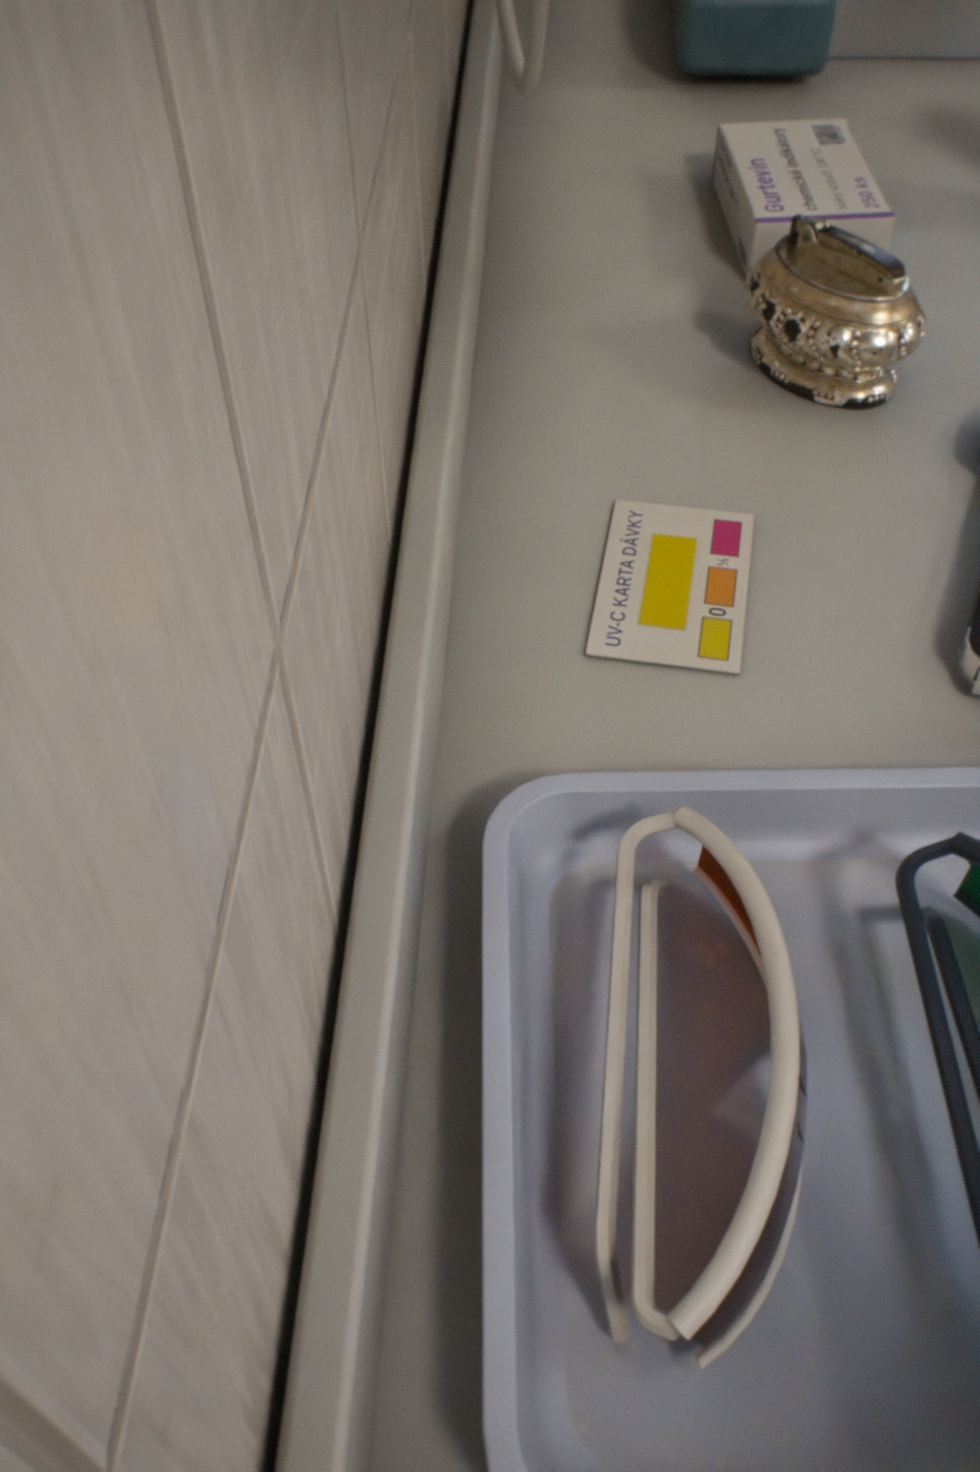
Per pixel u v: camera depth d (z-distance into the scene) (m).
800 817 0.405
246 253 0.227
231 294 0.218
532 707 0.453
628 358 0.583
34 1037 0.141
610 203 0.670
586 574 0.495
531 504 0.521
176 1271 0.200
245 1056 0.244
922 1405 0.308
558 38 0.799
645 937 0.358
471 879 0.408
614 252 0.640
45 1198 0.145
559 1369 0.313
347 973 0.331
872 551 0.500
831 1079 0.360
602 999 0.377
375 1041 0.318
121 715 0.167
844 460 0.535
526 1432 0.294
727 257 0.636
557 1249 0.332
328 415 0.315
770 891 0.400
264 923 0.257
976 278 0.620
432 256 0.565
